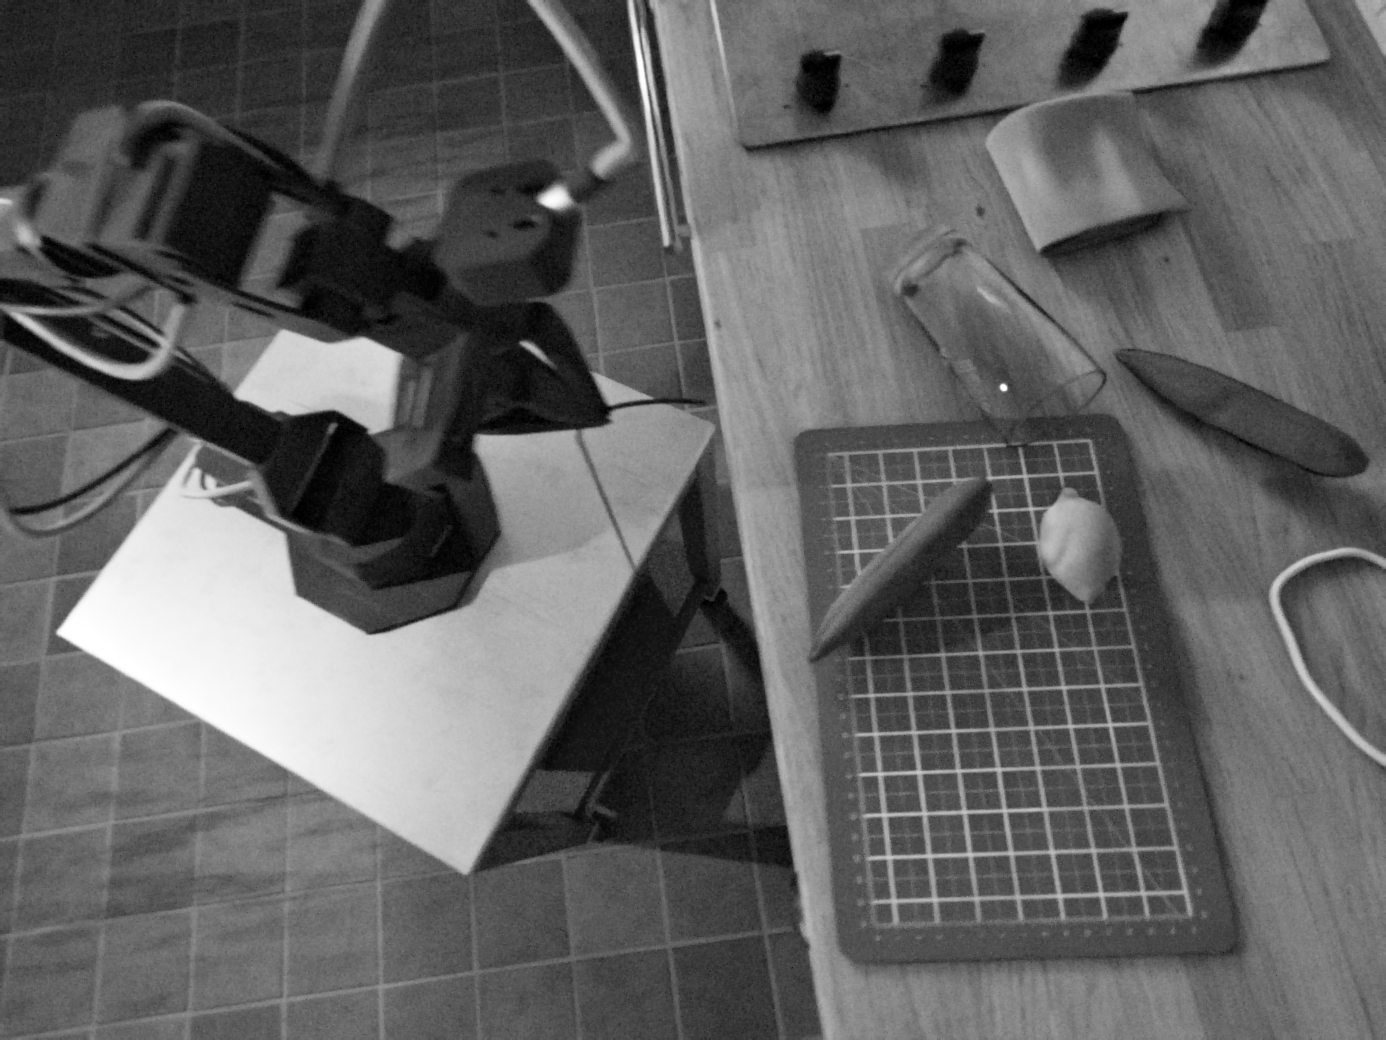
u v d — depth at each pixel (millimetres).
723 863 1388
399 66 1990
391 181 1881
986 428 628
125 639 819
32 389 1757
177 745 1500
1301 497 601
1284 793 539
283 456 675
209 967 1379
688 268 1763
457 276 319
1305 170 689
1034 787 545
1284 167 691
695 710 1469
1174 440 620
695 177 720
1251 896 521
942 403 639
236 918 1401
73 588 1609
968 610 585
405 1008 1344
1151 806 538
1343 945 510
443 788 757
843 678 574
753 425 642
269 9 2075
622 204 1826
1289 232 671
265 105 1974
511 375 405
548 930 1370
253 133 1950
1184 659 569
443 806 752
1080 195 658
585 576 813
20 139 1984
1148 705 558
